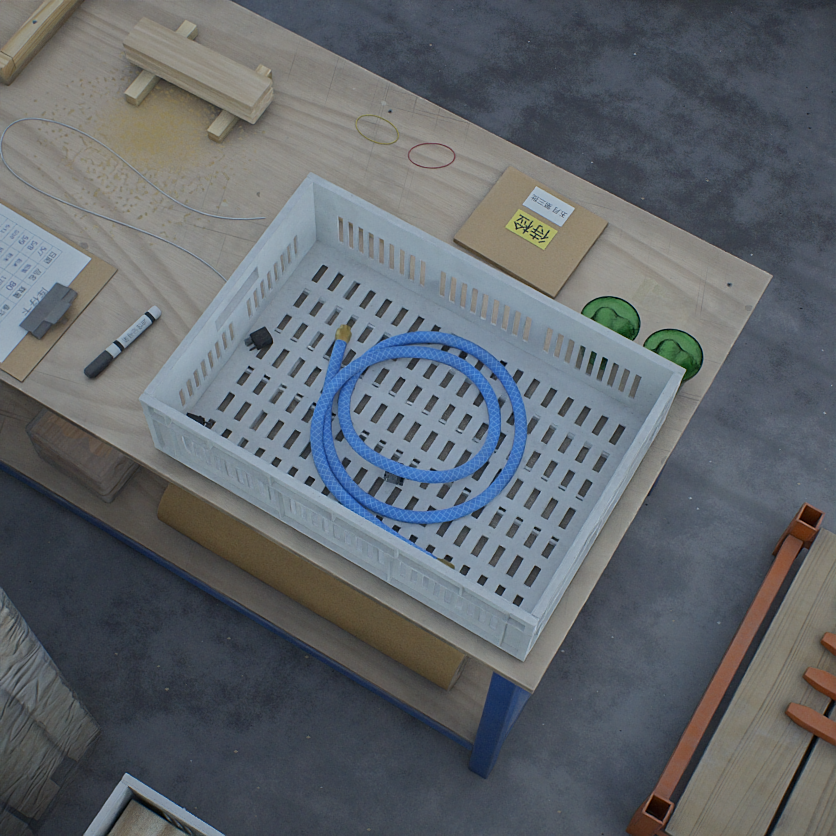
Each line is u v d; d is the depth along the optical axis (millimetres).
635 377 2226
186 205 2330
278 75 2436
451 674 2551
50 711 2483
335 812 2738
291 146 2380
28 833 2663
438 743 2795
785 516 3002
